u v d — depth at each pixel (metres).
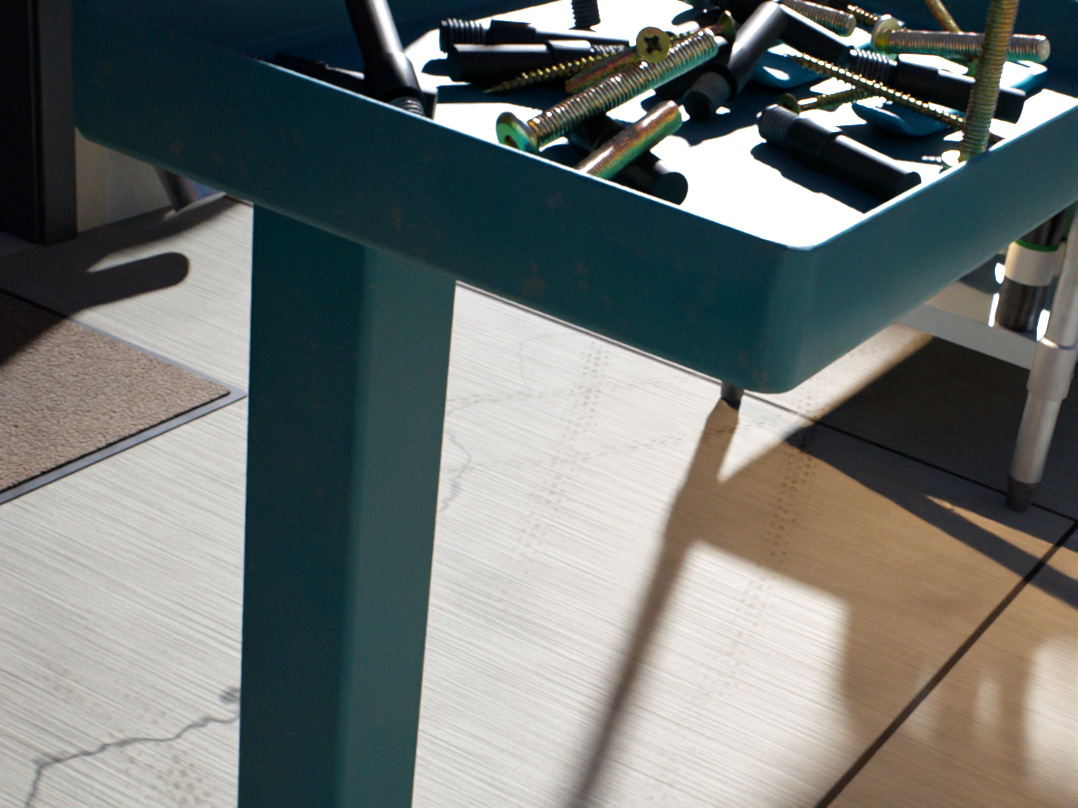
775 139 0.497
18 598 1.745
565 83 0.506
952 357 2.660
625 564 1.996
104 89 0.435
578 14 0.566
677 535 2.071
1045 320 2.240
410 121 0.399
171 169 0.436
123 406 2.091
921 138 0.532
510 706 1.735
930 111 0.521
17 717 1.594
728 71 0.510
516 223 0.396
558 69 0.501
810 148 0.485
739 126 0.511
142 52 0.425
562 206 0.389
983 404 2.534
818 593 2.015
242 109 0.418
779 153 0.497
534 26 0.519
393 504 0.645
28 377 2.111
